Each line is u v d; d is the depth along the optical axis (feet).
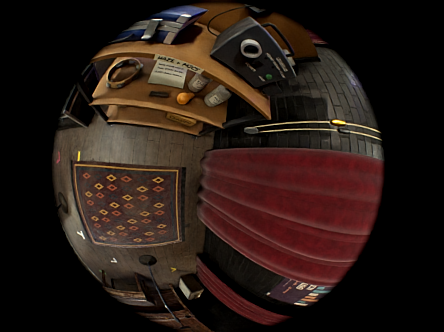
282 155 1.544
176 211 3.234
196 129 3.013
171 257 3.098
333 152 0.866
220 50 0.504
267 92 1.184
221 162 2.679
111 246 1.477
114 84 0.625
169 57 0.414
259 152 1.947
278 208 1.417
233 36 0.319
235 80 0.853
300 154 1.301
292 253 1.091
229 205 2.378
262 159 1.855
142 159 2.447
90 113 0.956
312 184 1.028
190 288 2.585
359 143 0.478
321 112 1.152
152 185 2.689
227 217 2.478
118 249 1.663
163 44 0.316
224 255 3.097
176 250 3.261
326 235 0.710
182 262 3.439
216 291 2.379
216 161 2.841
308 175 1.101
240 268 2.422
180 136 3.107
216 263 3.418
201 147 3.638
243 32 0.254
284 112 1.867
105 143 1.616
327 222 0.721
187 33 0.365
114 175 1.898
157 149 2.703
